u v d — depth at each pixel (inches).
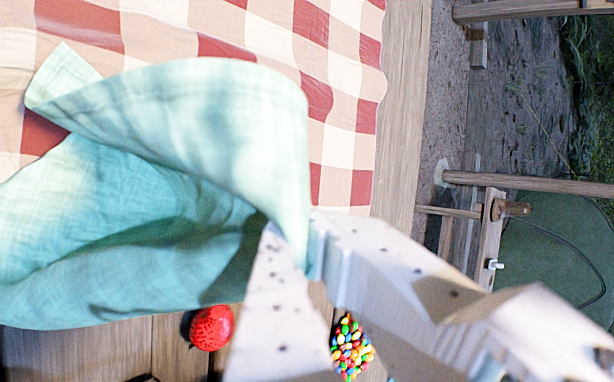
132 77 3.69
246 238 4.46
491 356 2.34
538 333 2.07
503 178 85.03
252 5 10.72
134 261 4.91
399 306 2.97
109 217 8.31
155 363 9.65
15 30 5.80
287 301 2.88
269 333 2.58
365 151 15.96
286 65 11.58
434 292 2.93
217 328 9.60
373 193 16.85
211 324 9.53
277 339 2.53
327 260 3.91
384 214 17.76
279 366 2.33
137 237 7.92
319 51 13.22
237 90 3.48
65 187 7.35
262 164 3.48
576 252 145.16
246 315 2.72
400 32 17.39
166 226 8.30
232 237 4.62
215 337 9.62
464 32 102.77
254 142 3.48
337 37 13.89
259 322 2.67
